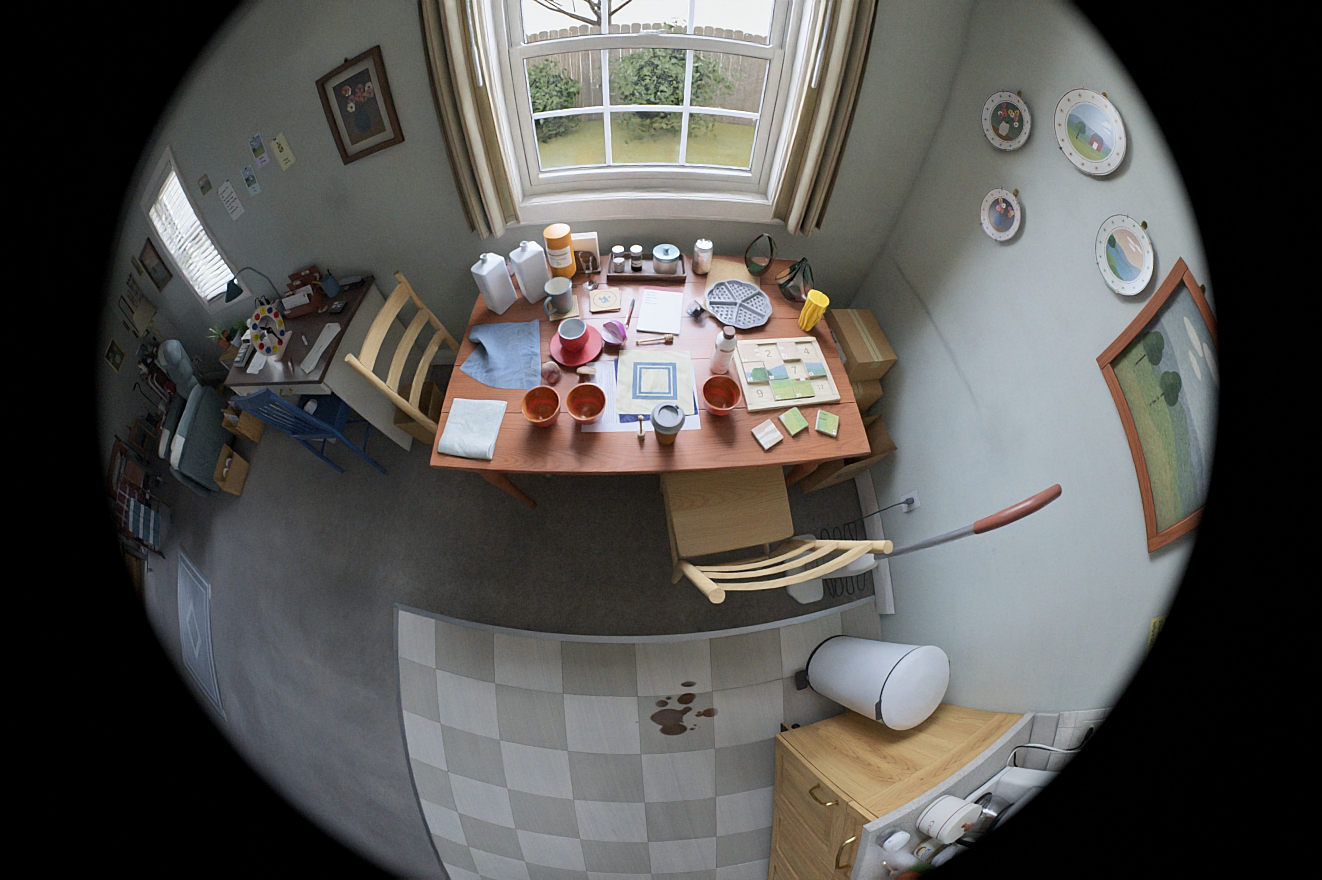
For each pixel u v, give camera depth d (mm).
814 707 927
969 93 522
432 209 1023
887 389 1309
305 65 351
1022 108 347
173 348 664
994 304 699
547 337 1004
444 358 1784
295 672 655
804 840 291
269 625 752
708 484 1079
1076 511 357
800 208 966
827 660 942
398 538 1274
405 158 821
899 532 1143
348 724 605
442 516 1367
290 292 985
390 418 1384
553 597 1222
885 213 1106
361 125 650
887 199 1049
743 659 1089
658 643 1135
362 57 443
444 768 636
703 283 1146
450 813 446
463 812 476
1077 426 399
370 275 1217
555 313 1050
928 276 997
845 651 903
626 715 945
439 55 483
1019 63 264
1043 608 360
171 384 830
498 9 514
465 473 1494
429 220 1060
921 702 491
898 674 579
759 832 512
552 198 1088
